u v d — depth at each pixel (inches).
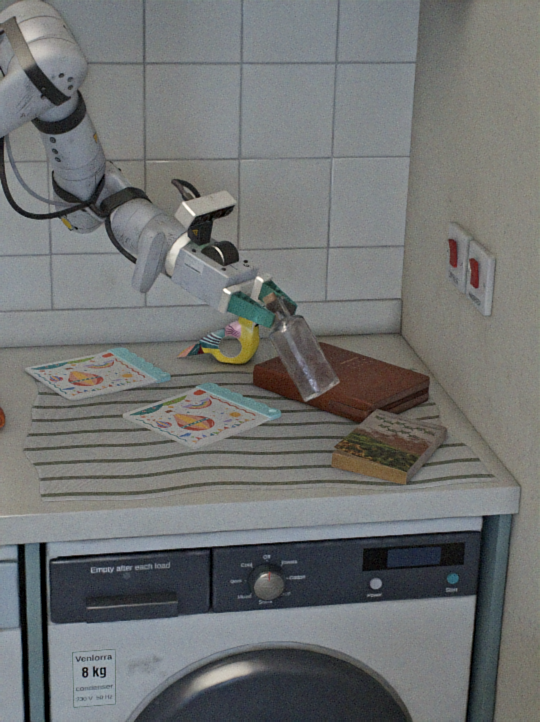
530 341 72.20
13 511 69.98
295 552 75.48
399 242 94.40
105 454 76.44
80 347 91.84
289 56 88.70
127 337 92.62
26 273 90.54
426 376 84.58
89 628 75.02
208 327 93.39
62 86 64.99
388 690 80.26
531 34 70.50
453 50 82.75
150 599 74.19
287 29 88.09
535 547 72.67
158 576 74.49
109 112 87.90
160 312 92.42
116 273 91.62
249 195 91.39
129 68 87.17
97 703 76.71
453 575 77.60
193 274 72.38
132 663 76.25
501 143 75.32
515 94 73.00
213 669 76.19
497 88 75.62
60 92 65.10
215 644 76.77
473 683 81.11
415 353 92.50
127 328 92.40
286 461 76.23
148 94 87.94
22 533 69.99
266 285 72.63
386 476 74.08
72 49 64.36
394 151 92.12
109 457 76.10
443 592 78.06
